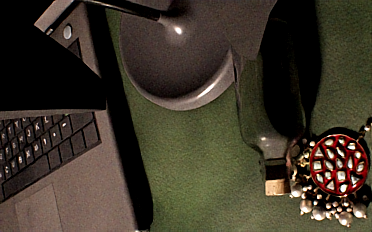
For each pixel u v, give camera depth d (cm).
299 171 24.3
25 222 43.4
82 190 36.0
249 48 9.7
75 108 11.5
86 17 36.4
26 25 10.8
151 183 32.7
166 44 31.0
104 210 33.9
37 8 36.8
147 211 33.0
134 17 33.1
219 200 28.2
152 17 27.8
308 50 24.1
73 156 37.0
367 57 21.7
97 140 34.4
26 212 43.2
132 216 31.6
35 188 41.8
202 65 28.5
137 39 33.0
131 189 32.3
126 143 33.9
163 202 31.8
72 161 37.1
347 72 22.5
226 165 27.9
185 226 30.2
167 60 30.9
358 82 22.0
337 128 22.8
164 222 31.7
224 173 28.0
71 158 37.2
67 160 37.7
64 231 38.0
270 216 25.6
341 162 22.4
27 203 43.0
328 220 23.0
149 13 27.4
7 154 46.2
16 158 44.6
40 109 10.4
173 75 30.3
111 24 36.5
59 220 38.6
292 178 24.3
